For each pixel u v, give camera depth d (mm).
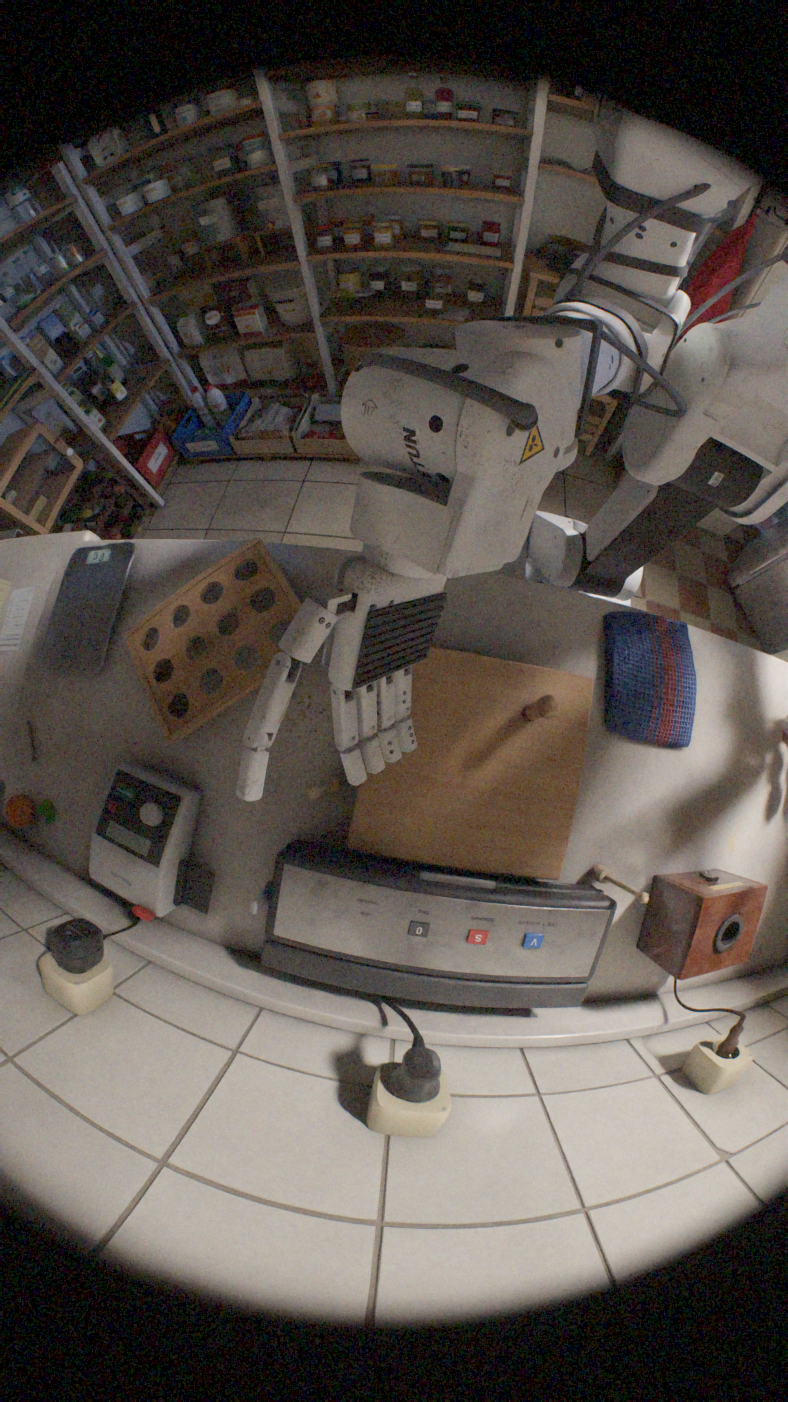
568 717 379
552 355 133
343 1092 210
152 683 417
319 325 1059
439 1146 150
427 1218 75
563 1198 74
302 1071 230
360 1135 159
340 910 328
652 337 178
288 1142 140
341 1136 156
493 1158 132
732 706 401
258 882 408
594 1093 192
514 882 370
